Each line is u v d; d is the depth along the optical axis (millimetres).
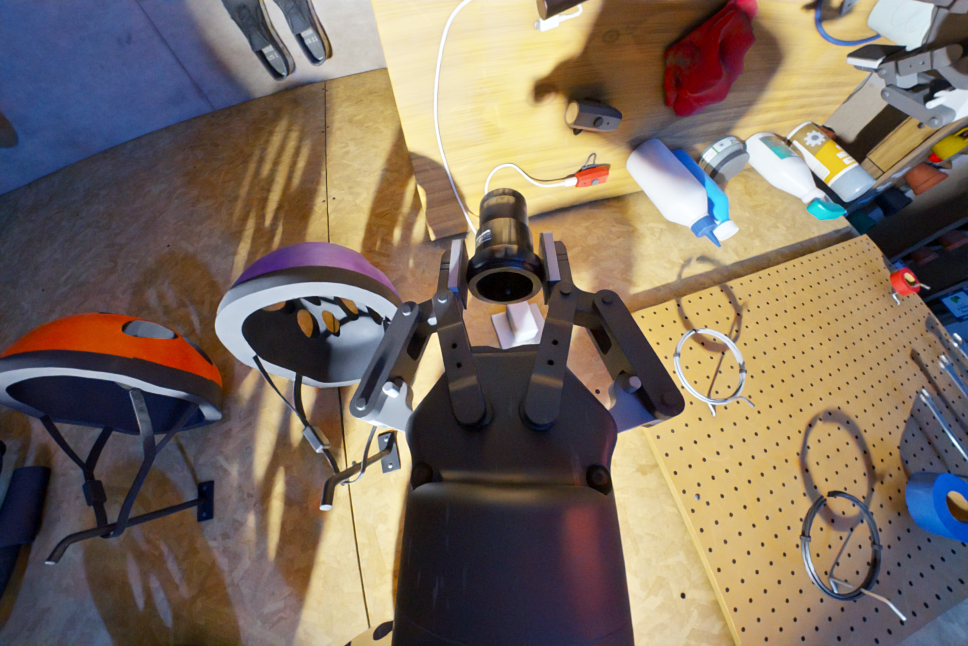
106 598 307
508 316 472
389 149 712
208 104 848
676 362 381
